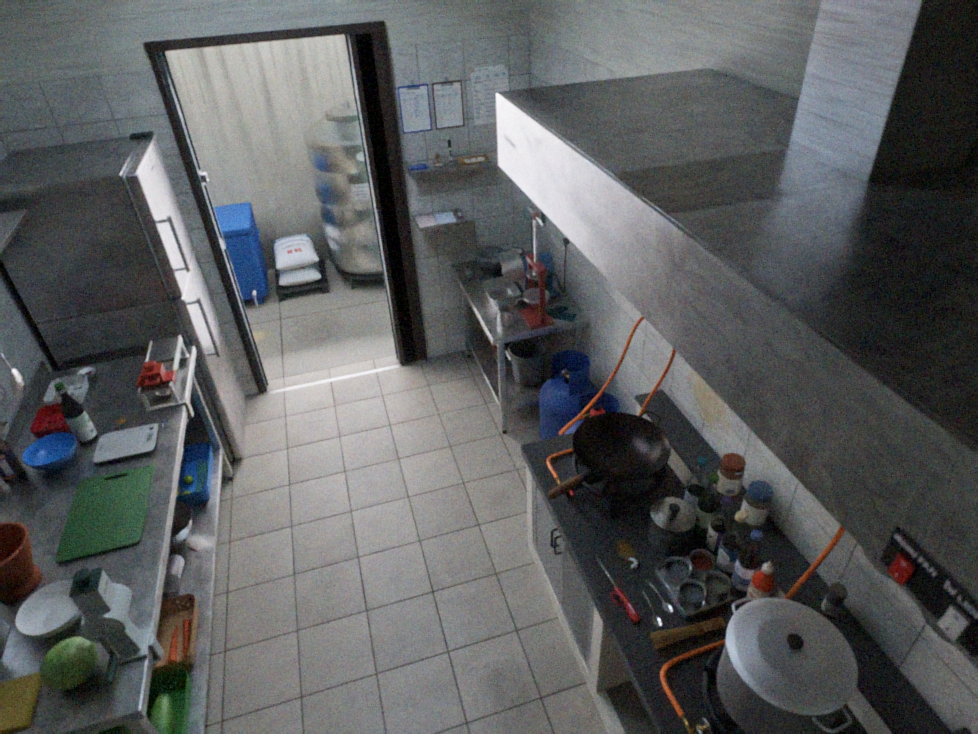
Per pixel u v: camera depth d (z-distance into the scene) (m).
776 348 0.864
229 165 4.999
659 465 2.327
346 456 3.622
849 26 1.147
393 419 3.868
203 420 3.234
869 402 0.724
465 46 3.349
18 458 2.460
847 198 1.122
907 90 1.093
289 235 5.447
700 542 2.253
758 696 1.507
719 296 0.969
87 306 2.865
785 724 1.505
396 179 3.624
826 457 0.812
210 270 3.597
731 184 1.195
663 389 2.754
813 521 1.962
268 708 2.488
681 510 2.199
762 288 0.879
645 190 1.186
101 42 2.877
